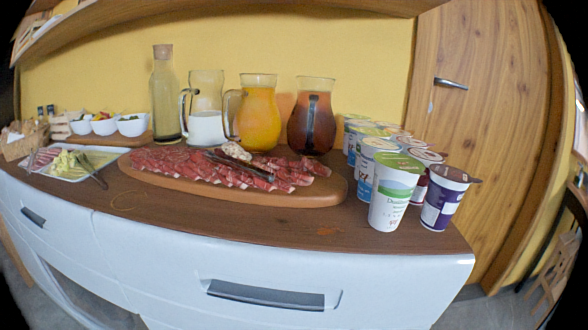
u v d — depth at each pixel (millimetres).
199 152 446
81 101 735
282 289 295
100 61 664
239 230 305
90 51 648
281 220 333
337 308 297
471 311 873
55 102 749
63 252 364
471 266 253
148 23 604
